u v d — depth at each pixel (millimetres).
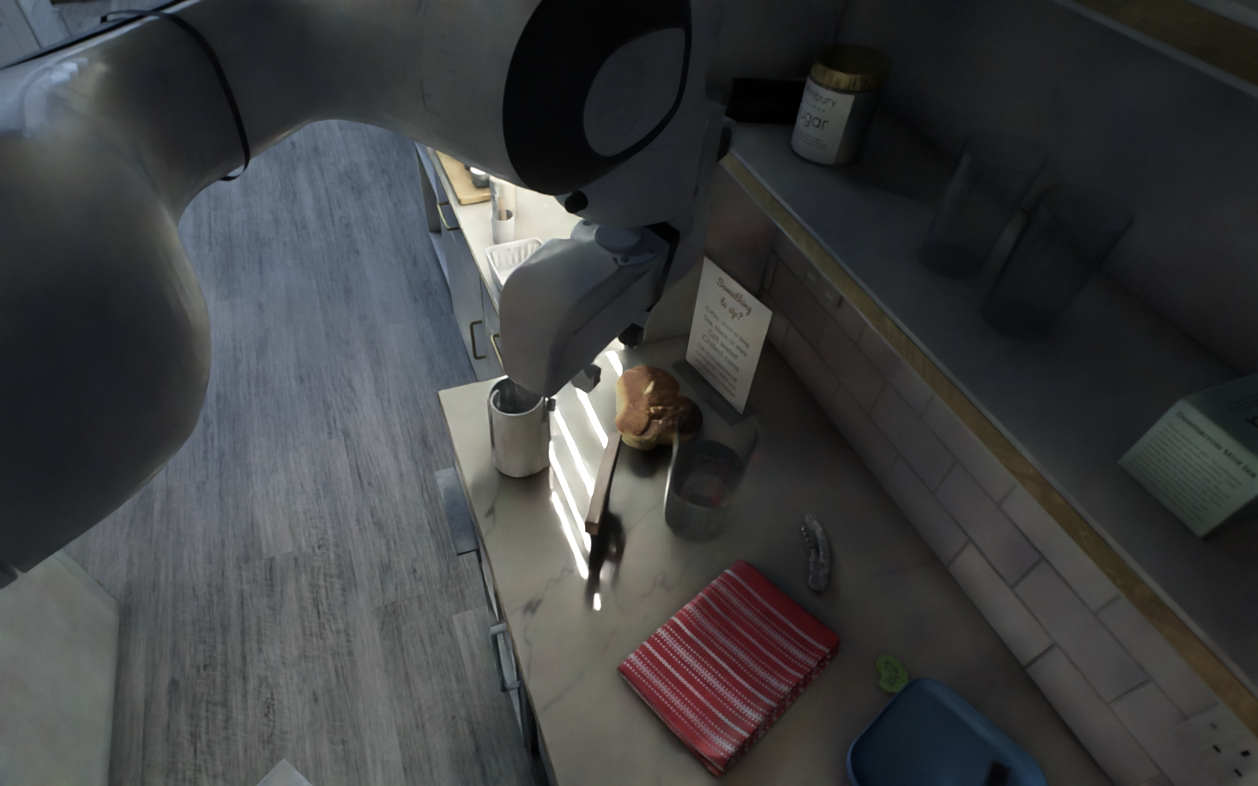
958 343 600
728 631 886
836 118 742
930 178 774
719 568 957
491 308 1681
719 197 1063
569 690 846
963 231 709
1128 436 535
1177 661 681
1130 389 568
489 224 1736
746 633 884
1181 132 582
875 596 933
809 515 1005
